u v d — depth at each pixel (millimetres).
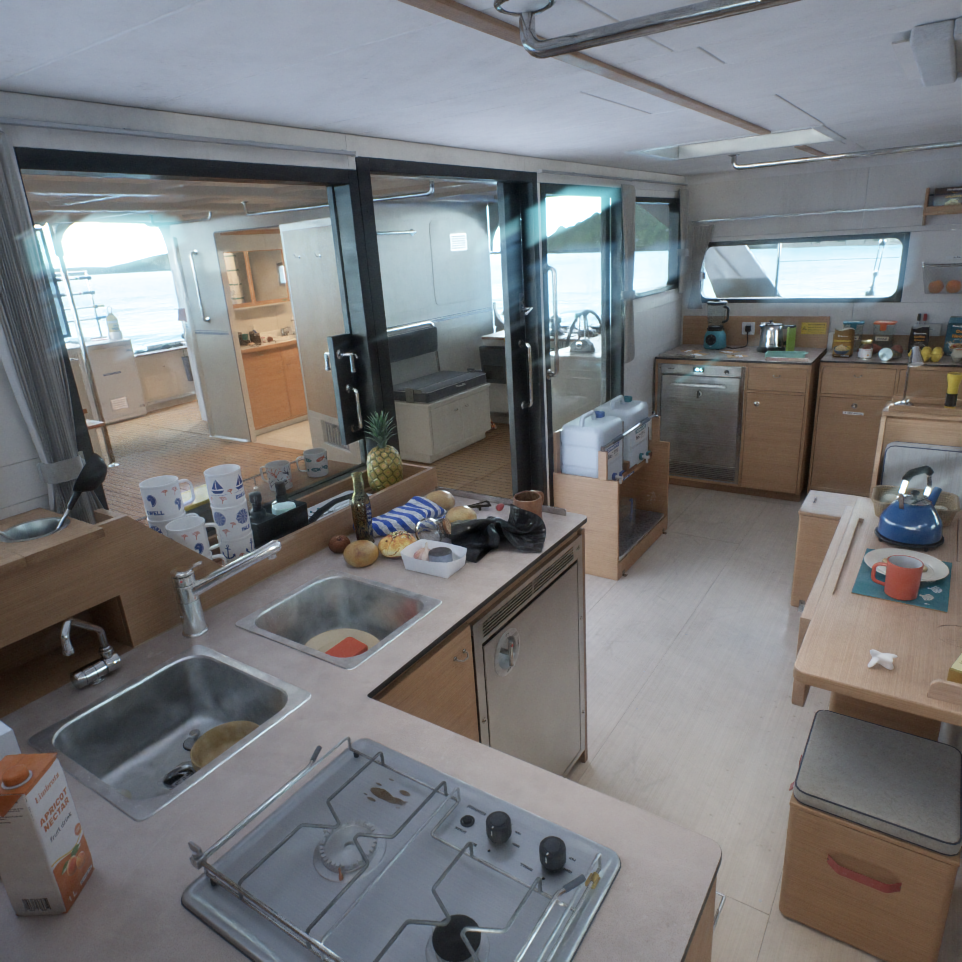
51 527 1423
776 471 4306
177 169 1648
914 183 3928
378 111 1771
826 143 3169
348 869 897
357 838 944
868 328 4277
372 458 2210
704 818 2057
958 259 3924
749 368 4204
